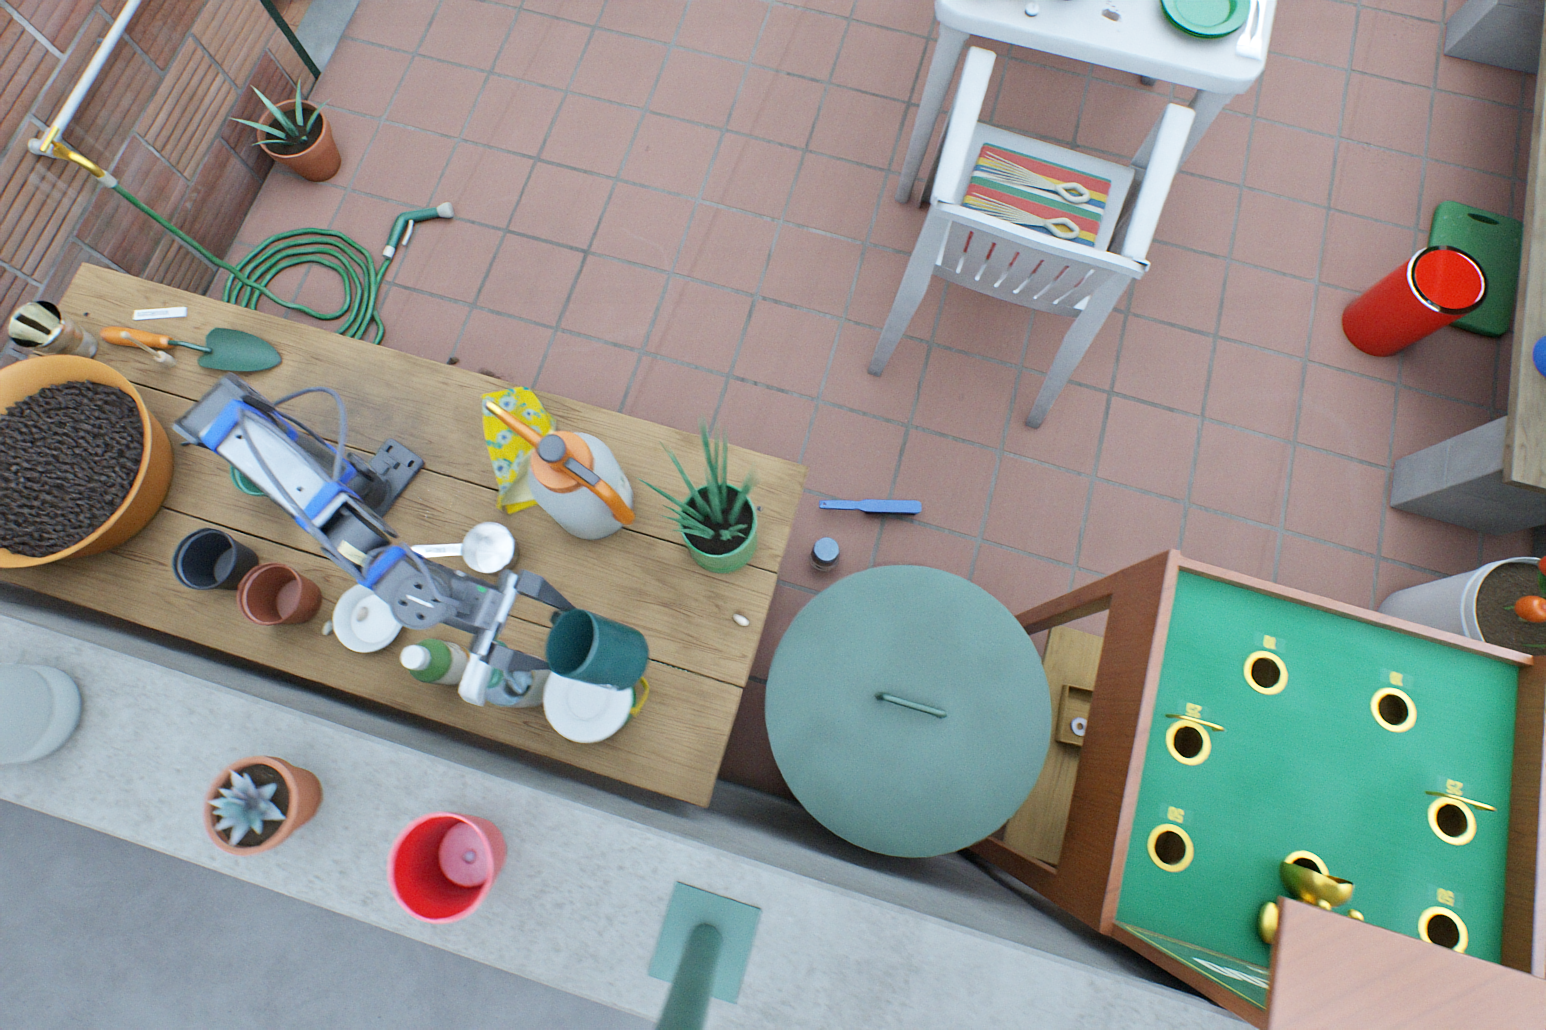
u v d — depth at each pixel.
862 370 2.353
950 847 1.284
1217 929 1.205
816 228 2.468
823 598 1.382
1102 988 0.894
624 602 1.306
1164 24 1.779
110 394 1.331
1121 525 2.240
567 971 0.899
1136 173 2.046
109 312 1.435
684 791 1.235
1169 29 1.776
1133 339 2.377
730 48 2.633
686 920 0.907
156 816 0.939
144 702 0.971
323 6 2.679
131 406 1.315
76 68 1.884
